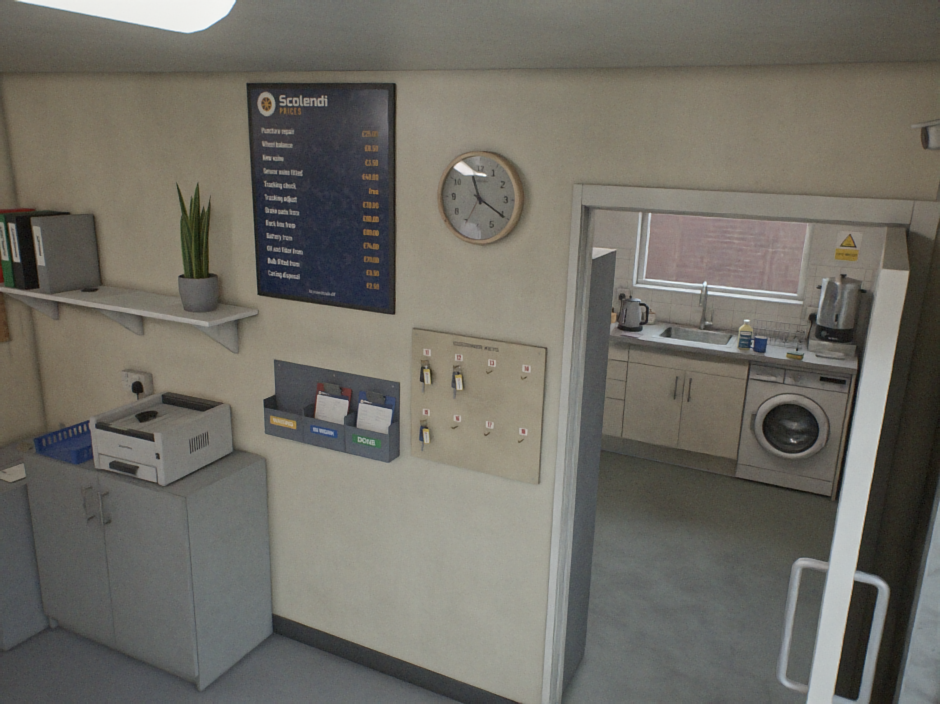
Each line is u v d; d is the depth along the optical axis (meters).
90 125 3.239
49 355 3.720
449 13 1.394
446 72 2.481
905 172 1.991
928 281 2.024
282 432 3.062
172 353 3.346
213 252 3.105
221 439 3.172
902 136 1.975
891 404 2.119
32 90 3.342
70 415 3.758
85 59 2.599
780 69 2.061
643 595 3.833
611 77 2.257
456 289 2.651
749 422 5.099
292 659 3.285
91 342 3.563
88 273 3.361
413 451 2.872
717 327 5.585
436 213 2.616
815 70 2.026
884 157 2.003
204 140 2.989
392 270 2.732
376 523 3.059
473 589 2.921
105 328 3.498
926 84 1.929
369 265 2.770
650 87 2.216
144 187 3.187
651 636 3.515
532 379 2.582
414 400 2.816
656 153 2.251
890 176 2.007
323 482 3.133
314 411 3.021
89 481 3.052
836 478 4.910
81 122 3.258
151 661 3.223
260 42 1.927
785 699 3.148
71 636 3.399
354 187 2.720
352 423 2.952
